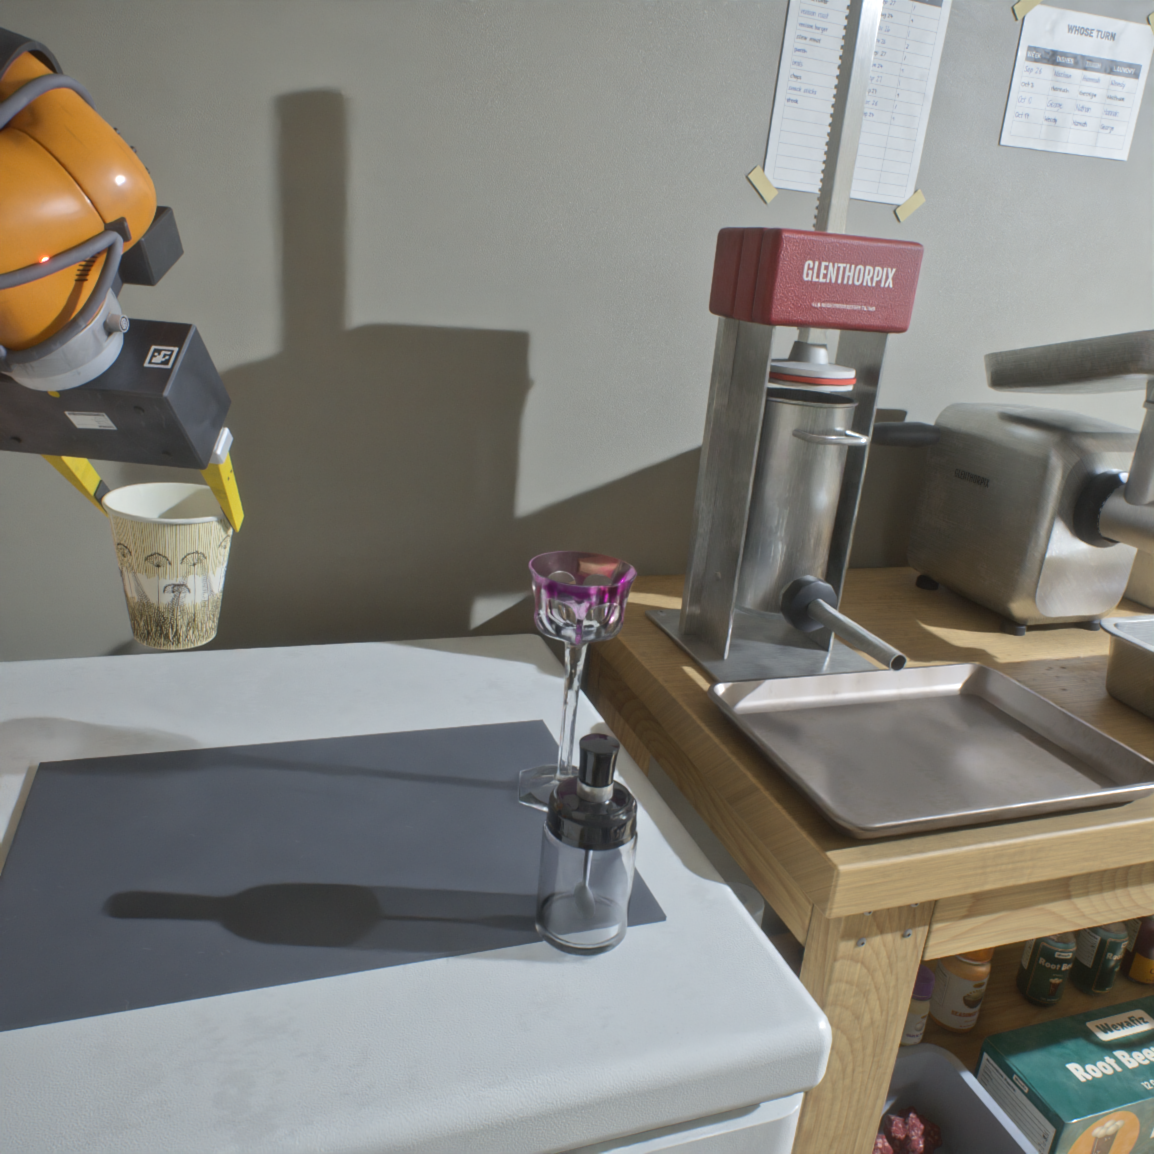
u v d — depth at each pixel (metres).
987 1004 1.426
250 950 0.581
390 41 0.954
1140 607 1.293
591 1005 0.567
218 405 0.606
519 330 1.095
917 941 0.769
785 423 0.916
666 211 1.104
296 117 0.950
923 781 0.792
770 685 0.900
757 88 1.090
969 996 1.341
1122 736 0.907
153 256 0.578
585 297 1.107
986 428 1.153
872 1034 0.791
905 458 1.333
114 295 0.543
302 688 0.925
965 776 0.806
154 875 0.639
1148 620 1.009
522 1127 0.508
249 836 0.689
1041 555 1.097
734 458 0.955
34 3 0.853
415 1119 0.488
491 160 1.023
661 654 1.002
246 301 0.991
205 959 0.571
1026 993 1.432
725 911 0.660
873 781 0.785
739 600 0.989
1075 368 1.026
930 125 1.175
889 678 0.945
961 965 1.336
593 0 1.002
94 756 0.779
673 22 1.036
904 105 1.154
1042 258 1.295
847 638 0.881
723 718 0.873
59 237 0.472
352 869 0.663
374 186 0.994
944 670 0.968
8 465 0.971
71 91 0.489
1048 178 1.256
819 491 0.936
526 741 0.855
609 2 1.008
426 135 0.994
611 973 0.593
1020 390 1.153
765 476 0.939
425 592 1.166
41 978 0.546
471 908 0.634
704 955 0.616
